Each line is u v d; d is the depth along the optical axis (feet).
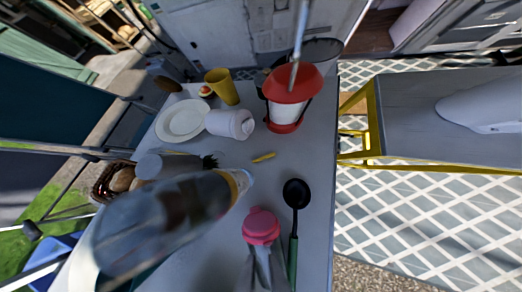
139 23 9.834
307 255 0.632
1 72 1.387
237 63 4.698
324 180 0.746
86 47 11.460
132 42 9.319
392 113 0.961
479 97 0.724
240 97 1.193
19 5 8.416
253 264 0.354
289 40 3.576
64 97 1.725
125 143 4.819
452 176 2.213
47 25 9.534
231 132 0.721
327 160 0.785
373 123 1.057
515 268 1.700
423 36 2.876
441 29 2.697
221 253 0.726
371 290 1.933
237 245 0.722
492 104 0.688
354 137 2.820
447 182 2.198
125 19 9.129
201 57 4.687
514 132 0.747
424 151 0.819
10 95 1.436
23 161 1.509
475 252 1.832
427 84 0.984
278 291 0.262
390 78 1.079
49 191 4.785
